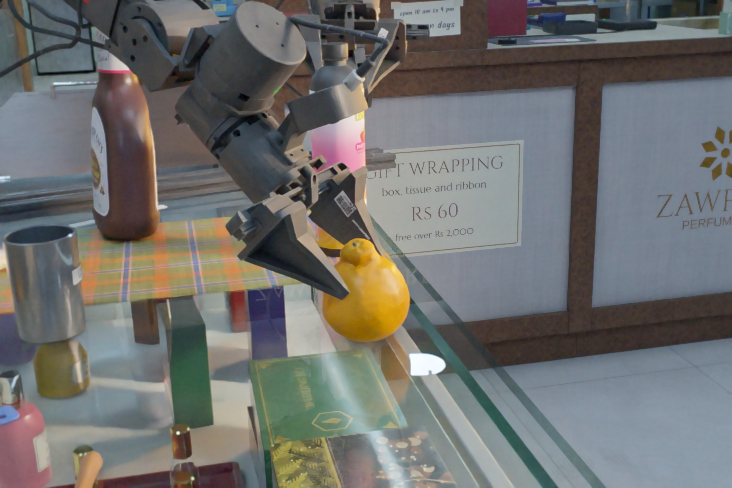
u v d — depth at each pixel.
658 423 2.357
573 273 2.627
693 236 2.703
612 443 2.269
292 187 0.732
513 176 2.521
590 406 2.454
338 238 0.780
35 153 1.500
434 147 2.447
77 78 9.523
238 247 0.979
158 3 0.733
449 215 2.512
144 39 0.725
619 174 2.591
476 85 2.405
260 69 0.684
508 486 0.557
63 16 9.664
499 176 2.512
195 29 0.710
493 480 0.563
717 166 2.652
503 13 2.670
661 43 2.462
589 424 2.362
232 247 0.979
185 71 0.749
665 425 2.346
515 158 2.507
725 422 2.353
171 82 0.733
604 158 2.567
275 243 0.711
